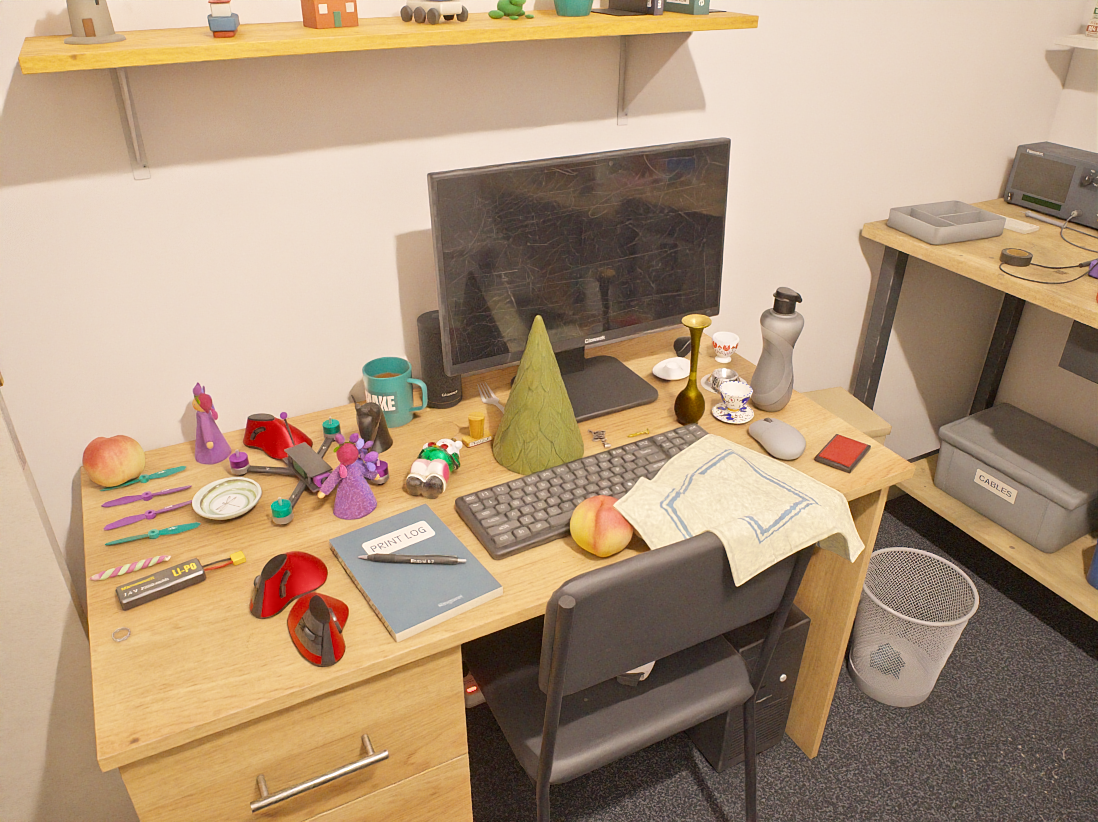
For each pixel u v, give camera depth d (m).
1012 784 1.633
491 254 1.270
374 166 1.312
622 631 1.025
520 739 1.200
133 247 1.202
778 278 1.841
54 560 1.172
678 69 1.484
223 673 0.936
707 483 1.189
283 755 0.975
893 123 1.788
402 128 1.305
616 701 1.258
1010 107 1.939
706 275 1.480
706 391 1.508
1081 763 1.673
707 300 1.504
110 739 0.858
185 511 1.196
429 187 1.193
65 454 1.293
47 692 1.272
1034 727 1.752
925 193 1.937
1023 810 1.584
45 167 1.105
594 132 1.464
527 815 1.582
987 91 1.878
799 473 1.278
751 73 1.560
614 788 1.632
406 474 1.279
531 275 1.316
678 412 1.390
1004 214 1.921
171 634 0.987
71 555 1.373
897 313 2.093
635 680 1.274
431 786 1.130
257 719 0.930
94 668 0.940
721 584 1.067
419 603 1.016
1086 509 1.904
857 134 1.754
